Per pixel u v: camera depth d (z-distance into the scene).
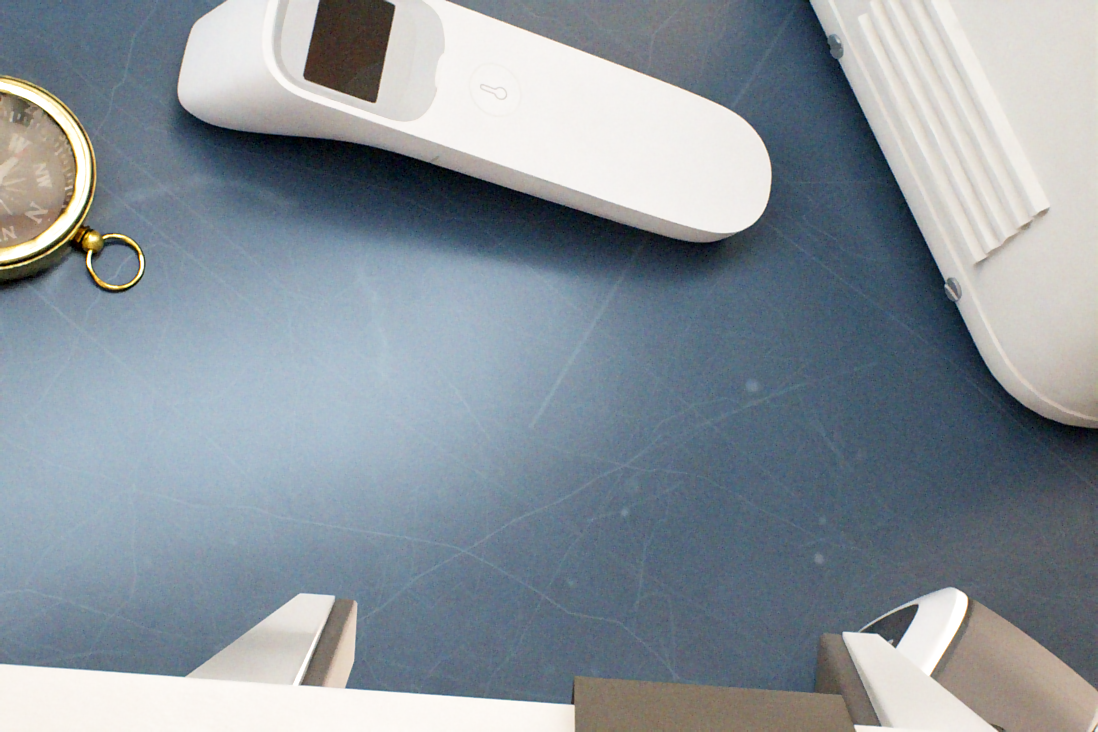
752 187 0.546
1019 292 0.528
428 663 0.512
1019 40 0.492
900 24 0.531
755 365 0.554
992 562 0.552
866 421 0.556
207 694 0.080
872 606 0.541
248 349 0.525
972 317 0.552
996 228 0.522
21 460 0.505
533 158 0.521
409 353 0.534
